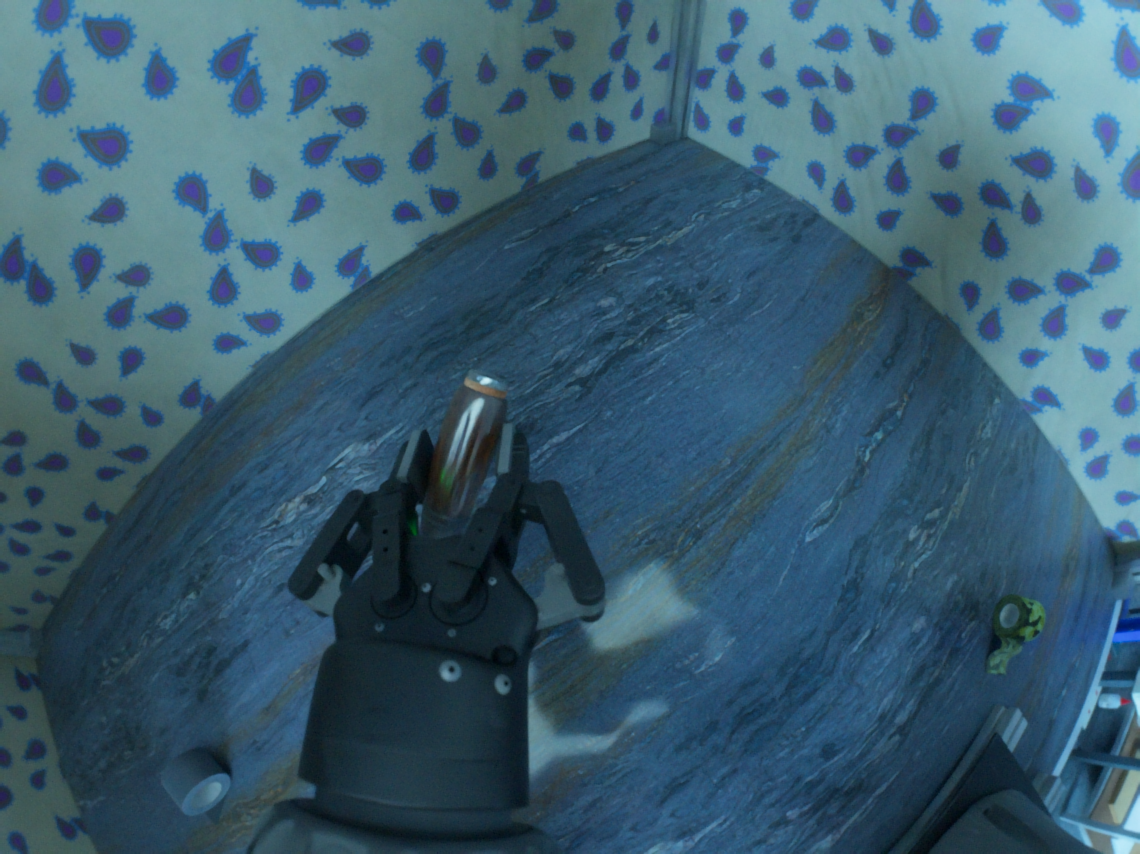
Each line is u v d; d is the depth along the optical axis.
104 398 0.295
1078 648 0.250
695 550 0.369
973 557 0.336
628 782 0.281
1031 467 0.373
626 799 0.273
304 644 0.333
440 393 0.448
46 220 0.132
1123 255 0.171
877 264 0.526
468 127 0.447
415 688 0.086
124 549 0.366
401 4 0.256
